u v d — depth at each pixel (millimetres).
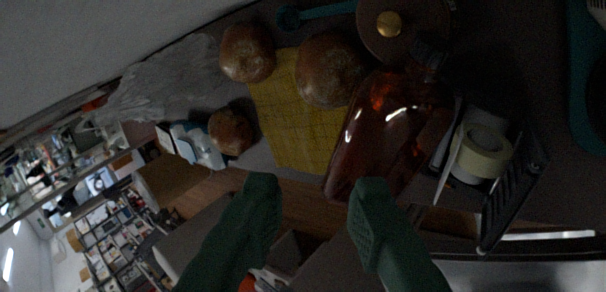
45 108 744
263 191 131
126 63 668
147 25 293
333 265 1371
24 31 110
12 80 188
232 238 106
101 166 1531
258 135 561
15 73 175
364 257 118
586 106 188
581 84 184
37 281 3770
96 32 209
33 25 111
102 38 245
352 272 1297
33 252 4517
